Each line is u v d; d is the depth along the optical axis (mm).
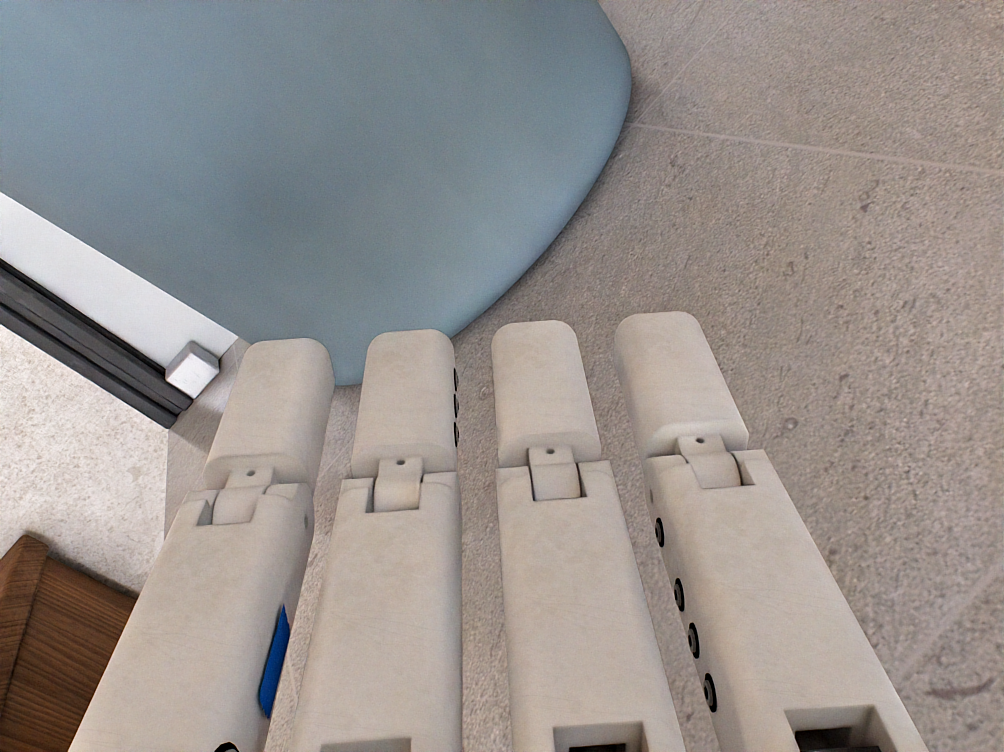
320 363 126
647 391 114
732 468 102
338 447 381
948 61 245
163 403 610
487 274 336
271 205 302
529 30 318
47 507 674
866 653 75
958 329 186
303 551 103
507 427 110
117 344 596
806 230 243
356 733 71
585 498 96
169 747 71
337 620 82
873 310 206
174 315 614
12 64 263
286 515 98
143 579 724
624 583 84
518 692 74
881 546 167
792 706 70
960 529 158
